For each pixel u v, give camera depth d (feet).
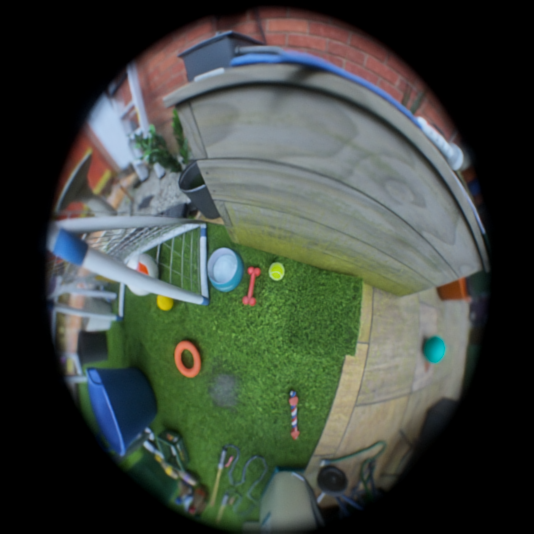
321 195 0.798
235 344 1.629
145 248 1.930
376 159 0.411
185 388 1.390
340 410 1.241
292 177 0.752
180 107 0.363
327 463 0.843
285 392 1.417
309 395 1.379
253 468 0.960
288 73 0.222
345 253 1.299
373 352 1.468
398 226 0.662
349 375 1.403
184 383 1.400
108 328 1.463
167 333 1.620
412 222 0.550
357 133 0.360
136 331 1.585
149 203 2.227
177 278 1.886
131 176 2.923
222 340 1.629
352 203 0.738
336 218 0.929
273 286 1.838
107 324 1.405
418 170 0.285
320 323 1.543
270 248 1.798
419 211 0.449
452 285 1.086
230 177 0.873
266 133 0.526
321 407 1.321
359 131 0.346
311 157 0.584
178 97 0.288
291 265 1.910
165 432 0.949
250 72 0.232
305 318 1.632
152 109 1.300
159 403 1.206
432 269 0.719
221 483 0.751
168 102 0.294
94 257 0.245
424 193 0.342
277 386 1.454
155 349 1.531
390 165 0.385
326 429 1.156
